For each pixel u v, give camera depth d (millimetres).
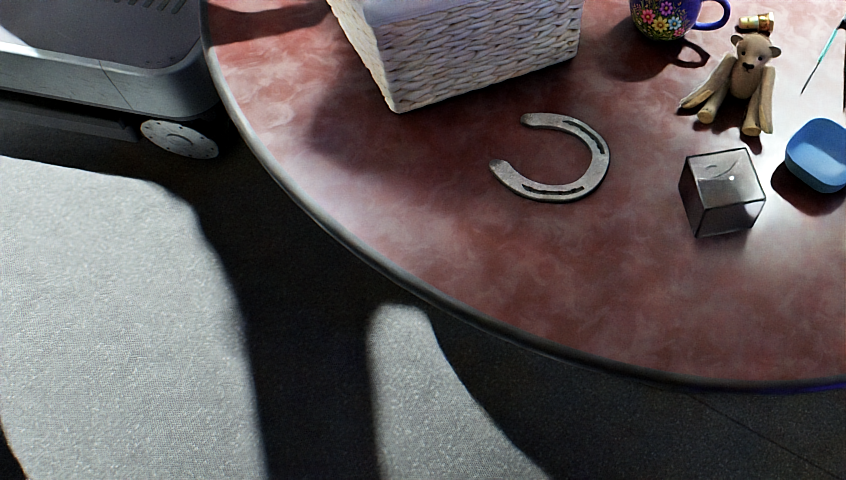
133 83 1116
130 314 1158
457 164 889
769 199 977
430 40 823
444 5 785
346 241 806
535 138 937
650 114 1004
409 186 858
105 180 1262
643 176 947
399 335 1253
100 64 1091
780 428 1335
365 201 834
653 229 909
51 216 1205
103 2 1148
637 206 921
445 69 880
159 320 1165
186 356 1148
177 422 1095
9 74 1113
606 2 1097
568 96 986
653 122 998
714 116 1014
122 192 1259
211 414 1114
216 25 907
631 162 954
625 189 930
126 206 1248
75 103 1205
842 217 991
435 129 908
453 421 1201
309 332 1217
